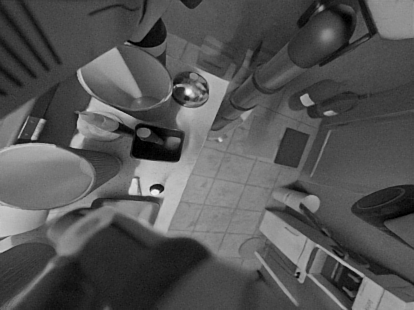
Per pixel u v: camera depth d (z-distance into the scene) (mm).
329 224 1126
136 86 211
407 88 1014
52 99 166
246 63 1025
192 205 1250
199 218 1282
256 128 1349
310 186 1394
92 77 148
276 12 764
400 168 904
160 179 269
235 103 535
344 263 749
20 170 149
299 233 1017
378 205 164
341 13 209
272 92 400
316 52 249
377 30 180
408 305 549
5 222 160
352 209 198
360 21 718
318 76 1149
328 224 1133
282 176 1506
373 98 1188
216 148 1258
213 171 1273
